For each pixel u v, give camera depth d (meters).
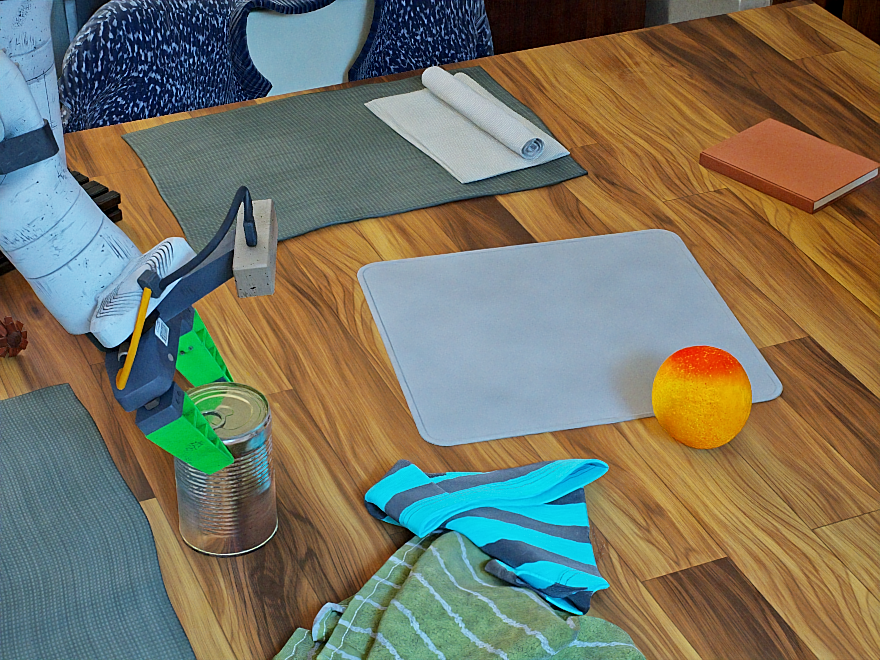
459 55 2.229
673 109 2.047
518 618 1.288
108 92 2.078
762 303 1.714
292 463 1.507
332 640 1.288
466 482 1.448
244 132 1.990
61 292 1.274
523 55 2.162
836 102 2.064
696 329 1.675
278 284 1.737
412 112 2.022
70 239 1.260
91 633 1.334
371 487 1.444
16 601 1.362
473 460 1.512
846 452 1.524
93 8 3.103
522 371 1.617
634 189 1.894
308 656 1.298
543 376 1.611
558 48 2.179
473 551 1.380
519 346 1.650
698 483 1.488
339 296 1.720
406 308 1.701
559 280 1.744
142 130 1.989
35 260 1.261
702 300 1.716
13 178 1.254
